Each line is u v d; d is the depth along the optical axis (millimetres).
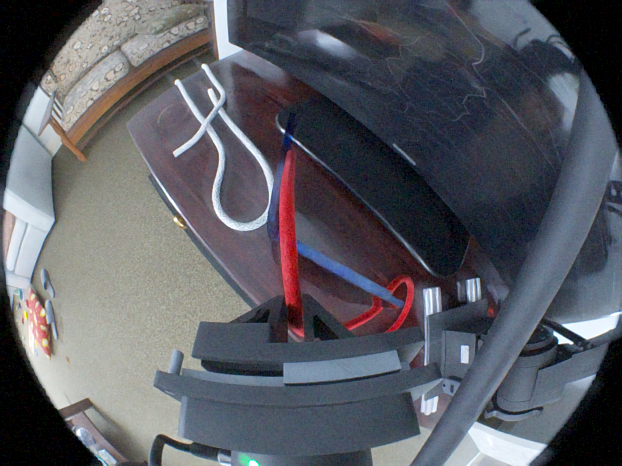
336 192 314
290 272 111
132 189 845
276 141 321
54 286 571
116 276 729
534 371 87
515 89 109
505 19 56
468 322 258
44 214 509
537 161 137
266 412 53
